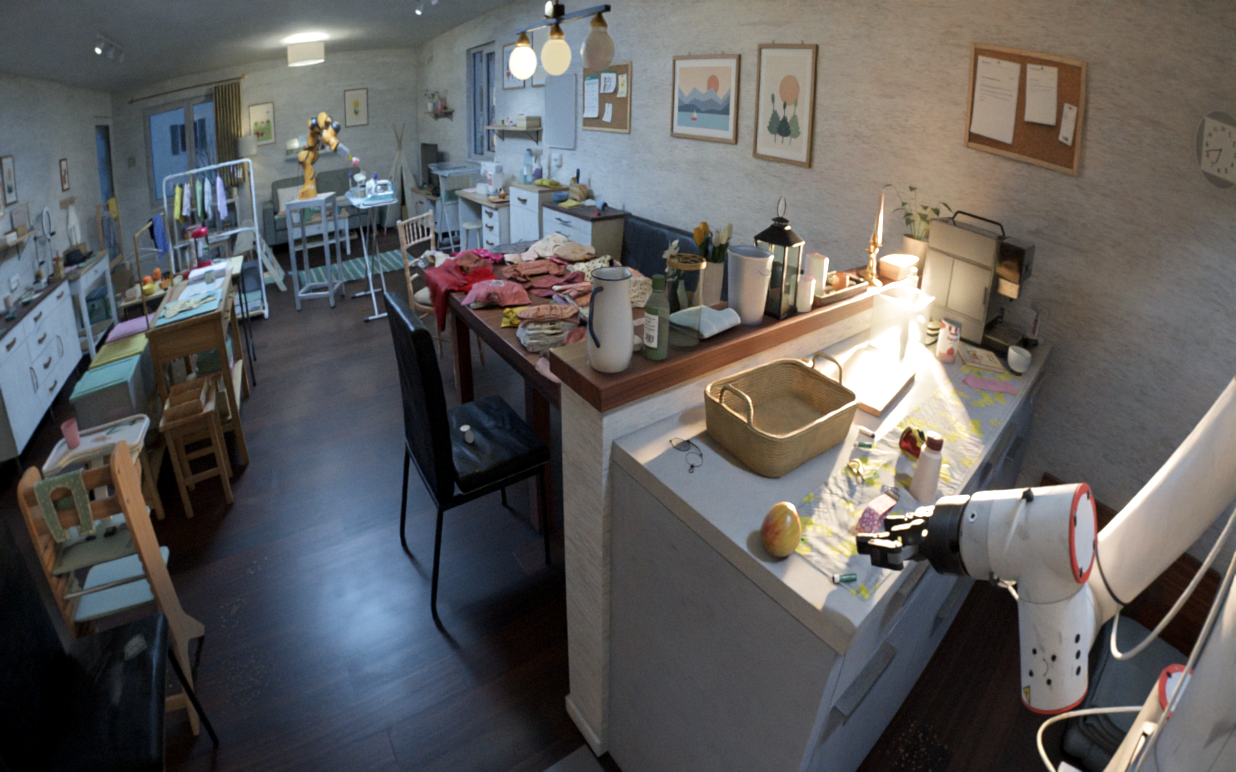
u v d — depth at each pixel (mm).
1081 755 1198
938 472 956
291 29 4911
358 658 1707
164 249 2552
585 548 1314
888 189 2420
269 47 5661
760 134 3004
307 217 6269
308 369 3706
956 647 1766
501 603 2015
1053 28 1566
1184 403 1348
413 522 2379
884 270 1978
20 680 628
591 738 1503
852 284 1755
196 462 2571
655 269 3771
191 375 2947
